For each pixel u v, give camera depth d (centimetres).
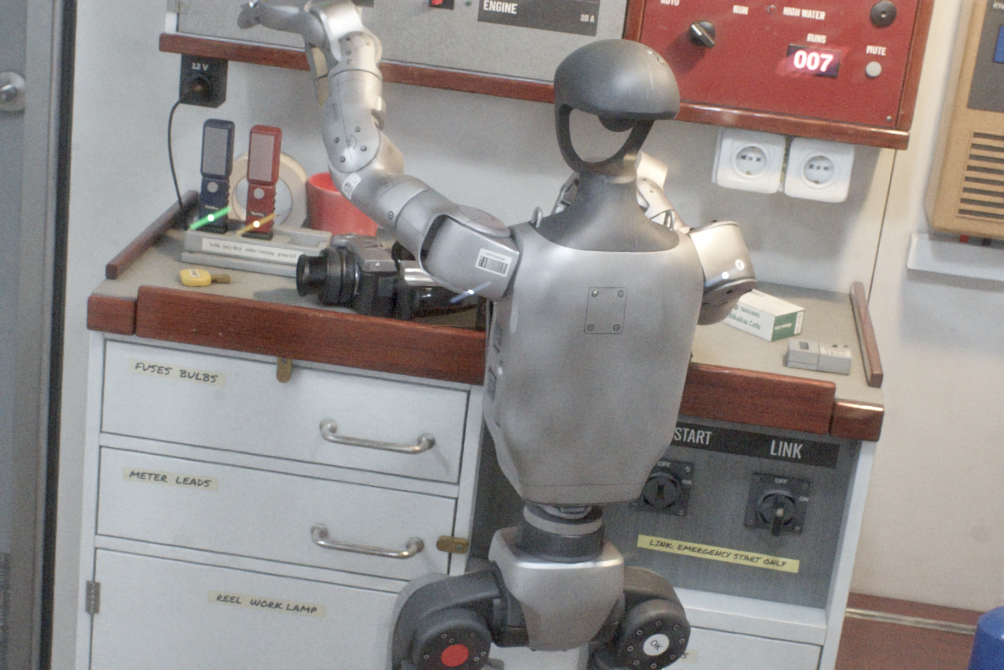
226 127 240.8
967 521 273.8
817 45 237.3
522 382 194.1
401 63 243.9
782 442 232.1
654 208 224.3
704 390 223.9
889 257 262.7
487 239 191.0
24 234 275.2
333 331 226.4
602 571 205.7
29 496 288.5
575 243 191.1
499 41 241.3
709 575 238.7
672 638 213.4
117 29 263.8
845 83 238.5
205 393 232.6
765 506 232.6
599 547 208.3
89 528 240.0
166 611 242.6
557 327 192.0
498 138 263.1
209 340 228.4
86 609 243.6
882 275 263.6
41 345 280.0
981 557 275.3
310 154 266.6
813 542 235.8
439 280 193.3
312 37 212.8
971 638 268.9
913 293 264.0
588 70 188.2
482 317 231.0
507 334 194.0
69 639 295.1
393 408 230.6
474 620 205.0
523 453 197.0
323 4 211.6
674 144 260.8
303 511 236.2
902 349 266.7
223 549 239.0
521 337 192.5
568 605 205.2
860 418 223.0
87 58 265.5
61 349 283.1
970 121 244.7
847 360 231.3
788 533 235.8
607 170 196.5
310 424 232.4
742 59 238.8
